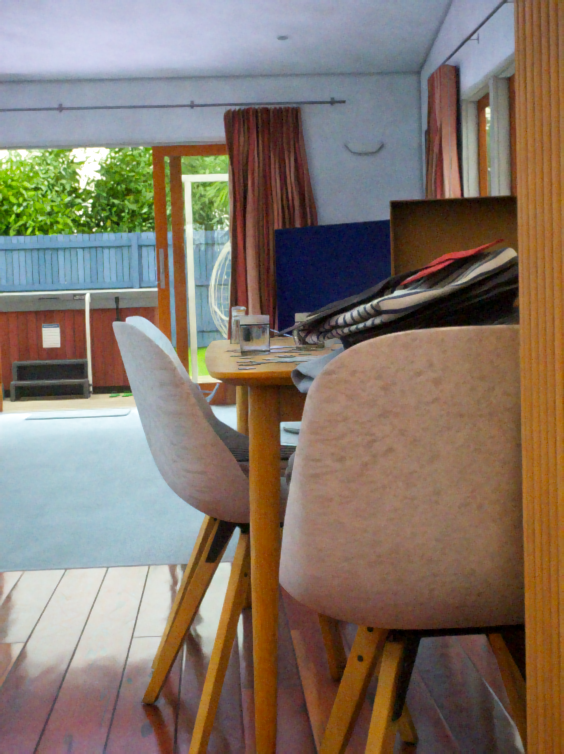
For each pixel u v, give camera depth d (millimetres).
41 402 10494
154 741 2363
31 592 3612
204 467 2162
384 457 1374
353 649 1762
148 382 2221
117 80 9362
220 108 9420
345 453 1379
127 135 9395
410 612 1458
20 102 9333
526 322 958
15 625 3248
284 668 2798
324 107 9464
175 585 3641
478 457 1377
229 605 2265
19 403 10459
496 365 1345
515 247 2036
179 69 9213
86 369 10885
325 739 1805
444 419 1361
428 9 8277
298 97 9448
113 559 4035
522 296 972
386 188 9535
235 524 2366
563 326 857
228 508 2190
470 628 1583
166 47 8762
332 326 1638
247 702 2572
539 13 890
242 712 2511
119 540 4351
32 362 10841
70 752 2319
